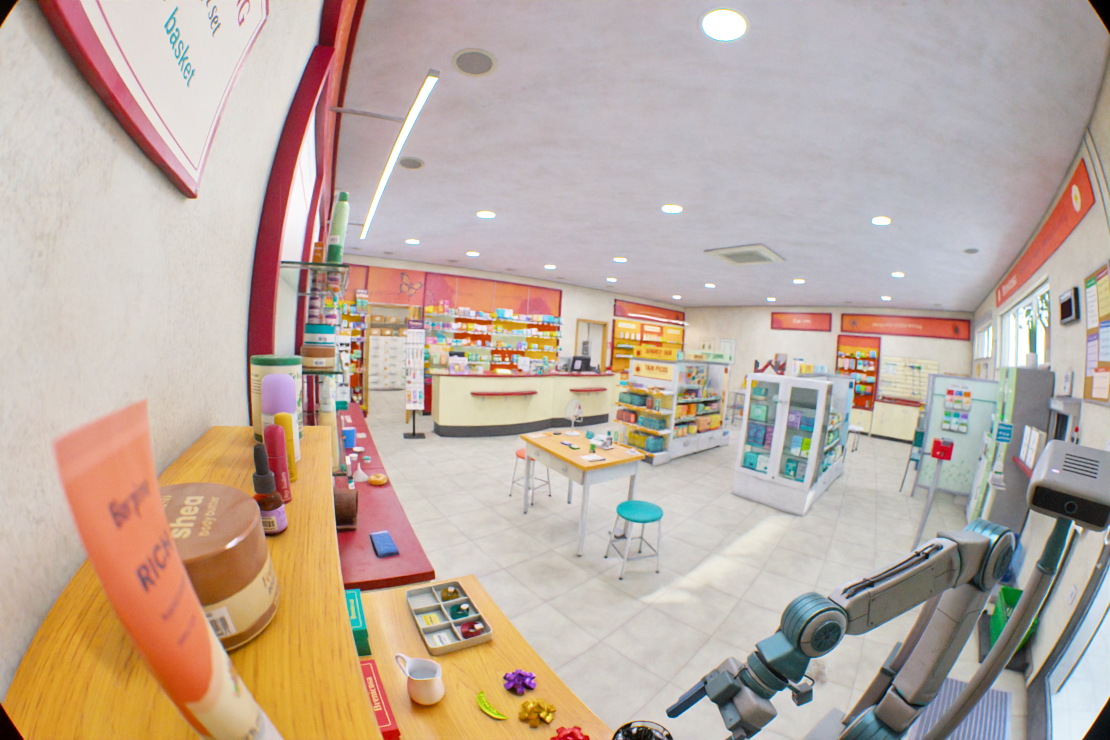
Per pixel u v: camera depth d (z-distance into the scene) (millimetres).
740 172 2337
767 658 279
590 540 2726
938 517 2260
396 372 9449
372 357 9040
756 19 894
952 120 841
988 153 844
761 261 4599
